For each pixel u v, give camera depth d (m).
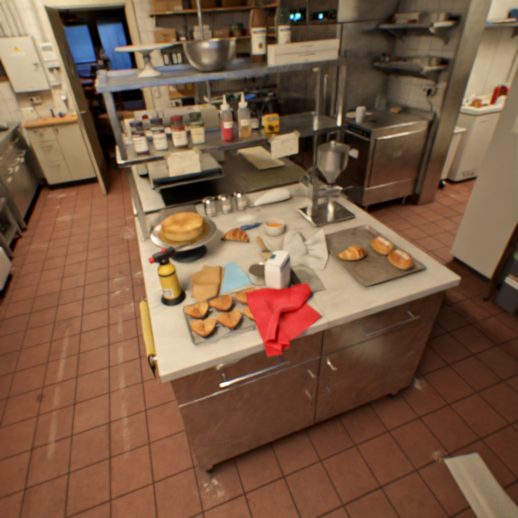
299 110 4.272
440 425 1.733
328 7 3.248
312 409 1.537
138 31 4.324
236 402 1.292
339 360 1.384
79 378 2.106
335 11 3.162
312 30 3.583
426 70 2.940
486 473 1.531
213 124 2.417
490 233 2.424
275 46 1.438
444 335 2.211
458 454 1.614
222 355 1.076
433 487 1.509
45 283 2.946
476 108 3.643
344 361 1.402
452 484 1.514
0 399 2.015
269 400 1.367
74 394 2.013
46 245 3.487
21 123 4.382
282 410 1.447
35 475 1.650
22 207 3.757
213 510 1.487
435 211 3.580
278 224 1.699
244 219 1.814
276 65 1.483
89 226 3.780
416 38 3.233
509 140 2.149
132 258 3.190
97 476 1.630
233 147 1.594
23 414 1.925
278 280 1.207
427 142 3.403
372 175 3.359
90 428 1.833
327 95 3.611
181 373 1.053
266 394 1.334
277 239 1.628
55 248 3.426
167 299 1.279
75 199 4.427
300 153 4.533
